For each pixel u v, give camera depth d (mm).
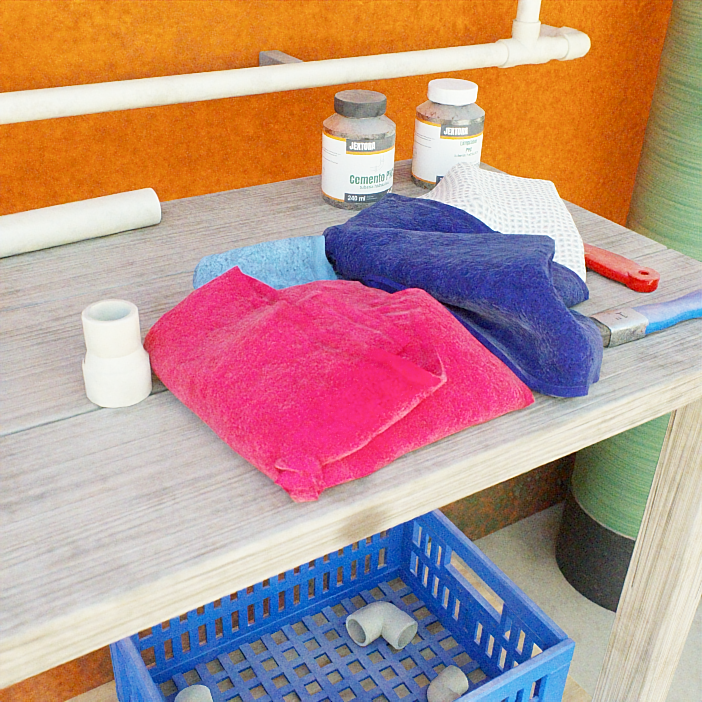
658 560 778
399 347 504
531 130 1234
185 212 812
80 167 911
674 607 789
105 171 927
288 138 1028
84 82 873
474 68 1129
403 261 600
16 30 818
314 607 1094
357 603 1123
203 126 963
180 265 712
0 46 817
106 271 698
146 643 961
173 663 1000
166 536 438
